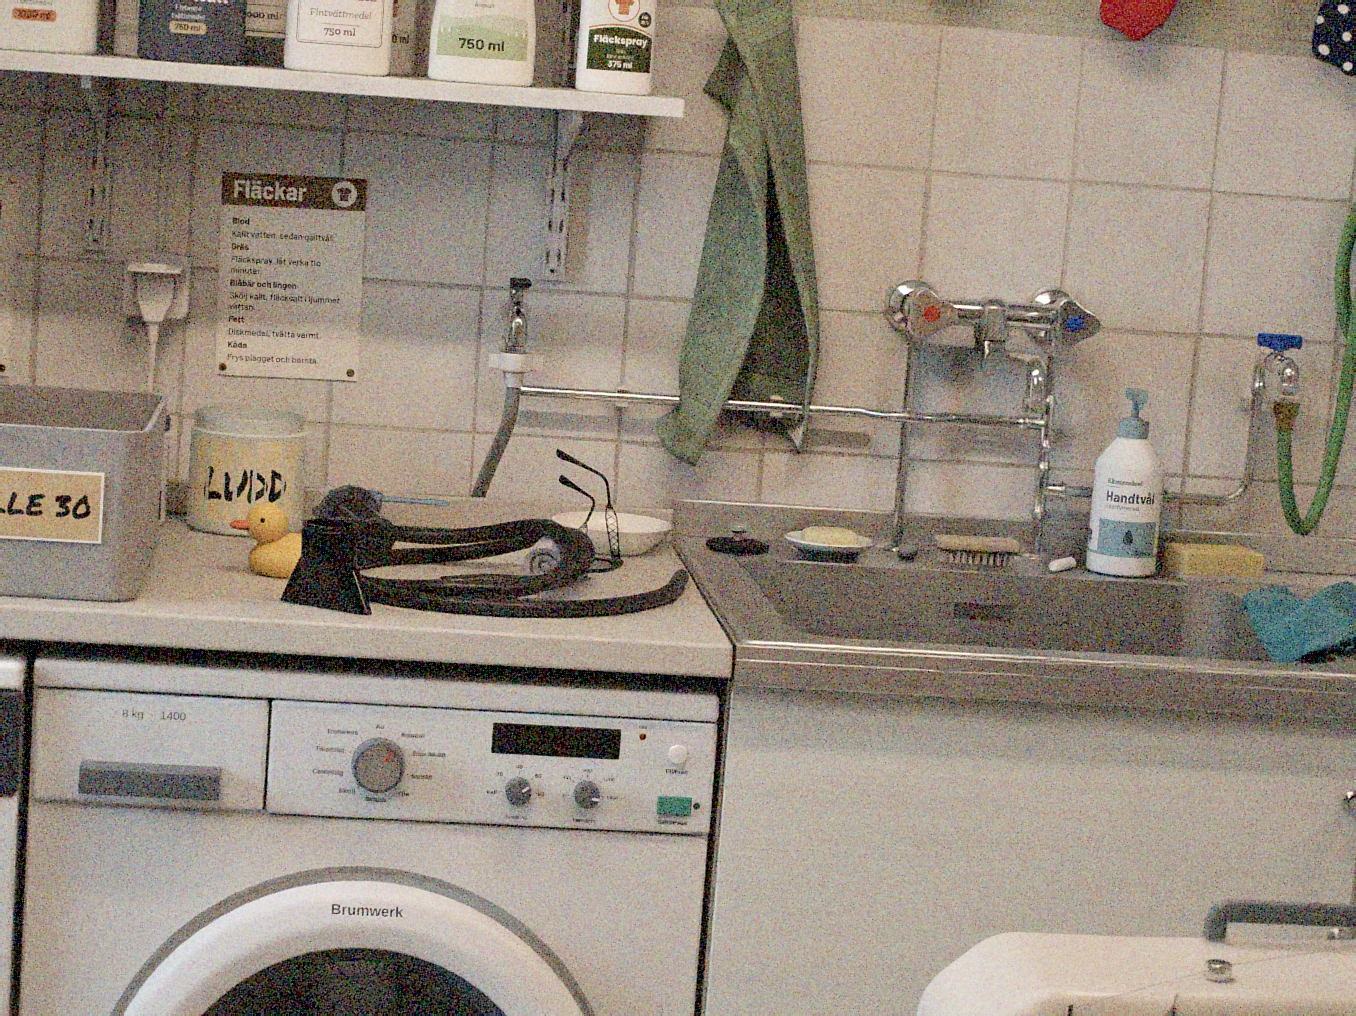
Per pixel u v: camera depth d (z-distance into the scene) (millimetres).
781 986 2833
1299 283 3399
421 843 2785
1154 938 1426
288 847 2774
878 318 3360
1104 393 3396
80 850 2756
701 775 2795
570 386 3338
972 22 3324
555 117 3281
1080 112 3349
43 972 2769
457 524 3280
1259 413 3379
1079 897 2848
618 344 3337
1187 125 3361
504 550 3068
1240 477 3424
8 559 2721
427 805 2775
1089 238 3369
